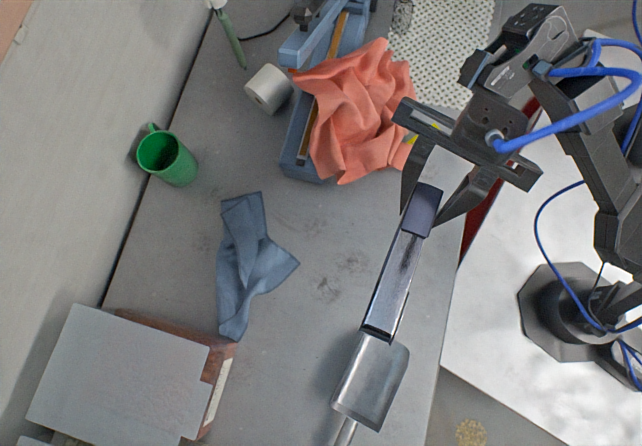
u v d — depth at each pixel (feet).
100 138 2.180
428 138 1.266
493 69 1.090
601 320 2.169
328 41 2.490
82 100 1.994
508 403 2.601
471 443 4.615
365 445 2.095
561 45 1.074
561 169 2.978
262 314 2.313
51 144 1.872
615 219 1.439
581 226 2.858
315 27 1.782
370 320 1.204
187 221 2.497
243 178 2.542
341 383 2.154
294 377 2.210
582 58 1.116
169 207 2.531
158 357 2.062
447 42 2.673
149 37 2.386
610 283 2.715
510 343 2.695
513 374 2.644
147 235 2.494
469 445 4.630
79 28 1.877
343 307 2.288
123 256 2.471
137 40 2.289
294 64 1.620
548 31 1.051
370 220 2.407
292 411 2.166
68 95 1.903
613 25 5.896
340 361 2.213
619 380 2.560
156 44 2.466
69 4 1.795
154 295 2.392
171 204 2.536
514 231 2.887
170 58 2.645
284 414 2.165
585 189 2.925
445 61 2.638
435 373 2.159
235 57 2.785
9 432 2.021
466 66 1.201
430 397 2.130
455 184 2.423
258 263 2.342
